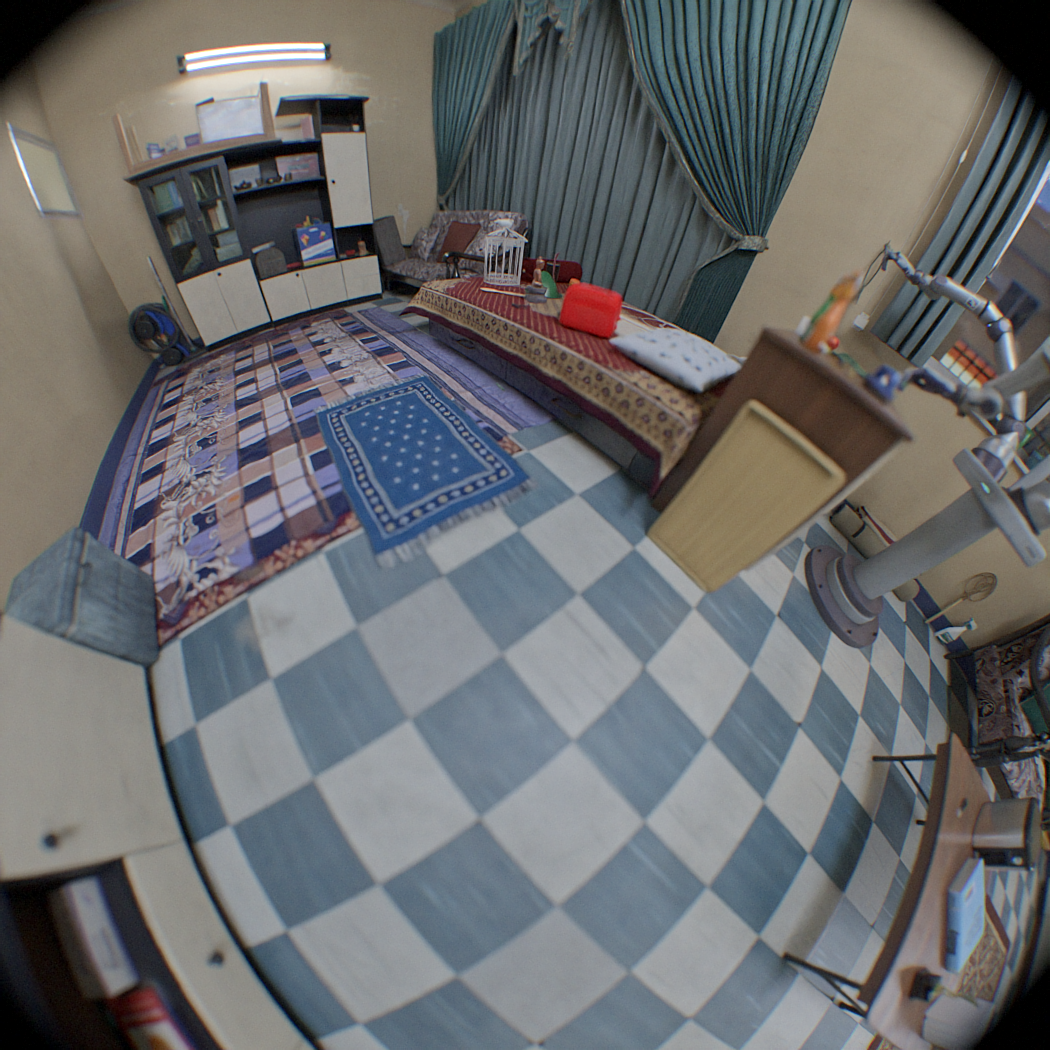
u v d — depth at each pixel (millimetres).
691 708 717
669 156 893
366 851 462
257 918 300
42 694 197
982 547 608
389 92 1103
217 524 884
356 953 309
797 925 311
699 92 493
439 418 1308
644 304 1659
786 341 487
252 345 1852
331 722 620
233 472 1034
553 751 644
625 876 468
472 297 1313
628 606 885
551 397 1305
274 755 545
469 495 1065
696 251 1204
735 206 858
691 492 857
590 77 727
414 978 292
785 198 705
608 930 387
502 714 687
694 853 491
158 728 489
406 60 882
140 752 369
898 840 374
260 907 320
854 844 418
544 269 1606
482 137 1482
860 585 841
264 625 725
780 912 350
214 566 792
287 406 1320
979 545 622
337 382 1469
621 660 789
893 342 639
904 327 569
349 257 2049
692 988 261
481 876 462
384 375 1529
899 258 401
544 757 635
